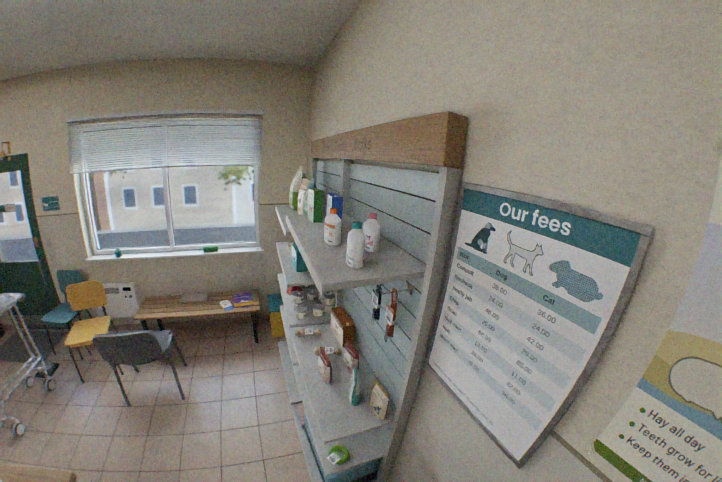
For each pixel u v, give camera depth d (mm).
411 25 764
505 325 515
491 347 550
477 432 577
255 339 2467
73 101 1393
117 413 1278
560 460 346
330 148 1492
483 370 569
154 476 970
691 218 198
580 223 359
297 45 1769
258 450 1378
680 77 176
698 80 154
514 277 496
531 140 443
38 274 1594
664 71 194
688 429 157
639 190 267
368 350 1232
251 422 1589
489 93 523
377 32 1004
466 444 611
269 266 2745
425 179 755
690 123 180
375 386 954
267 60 2070
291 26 1445
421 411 838
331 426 882
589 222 344
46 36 740
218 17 1212
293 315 1625
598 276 330
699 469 118
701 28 124
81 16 741
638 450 217
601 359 318
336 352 1288
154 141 1864
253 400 1793
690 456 139
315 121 2180
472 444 589
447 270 693
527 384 447
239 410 1670
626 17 216
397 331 954
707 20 111
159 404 1504
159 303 2160
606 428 280
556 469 348
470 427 604
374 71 1062
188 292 2433
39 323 1658
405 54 823
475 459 569
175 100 1863
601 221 320
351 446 1071
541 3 344
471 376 607
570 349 368
